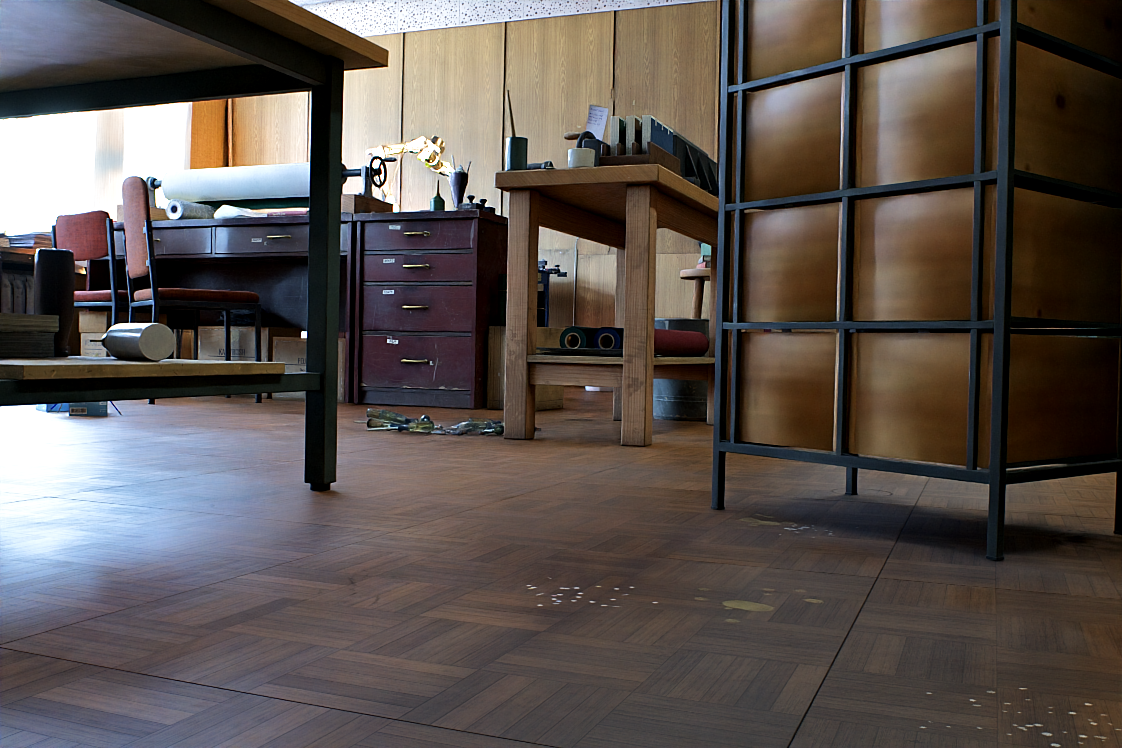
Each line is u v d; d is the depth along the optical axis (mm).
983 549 1387
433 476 2049
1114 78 1493
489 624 966
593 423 3588
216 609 995
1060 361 1421
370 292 4384
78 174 7026
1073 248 1434
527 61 7456
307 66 1738
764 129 1630
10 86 2037
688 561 1274
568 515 1607
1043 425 1399
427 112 7754
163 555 1238
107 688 760
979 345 1337
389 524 1492
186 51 1776
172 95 1923
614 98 7221
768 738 693
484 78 7581
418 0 7759
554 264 7384
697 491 1911
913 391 1418
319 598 1049
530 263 2886
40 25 1634
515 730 699
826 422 1534
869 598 1098
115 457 2244
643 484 1994
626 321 2776
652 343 2800
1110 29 1484
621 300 3724
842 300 1500
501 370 4234
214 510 1577
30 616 949
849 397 1526
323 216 1795
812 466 2370
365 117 7948
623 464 2334
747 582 1164
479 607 1028
